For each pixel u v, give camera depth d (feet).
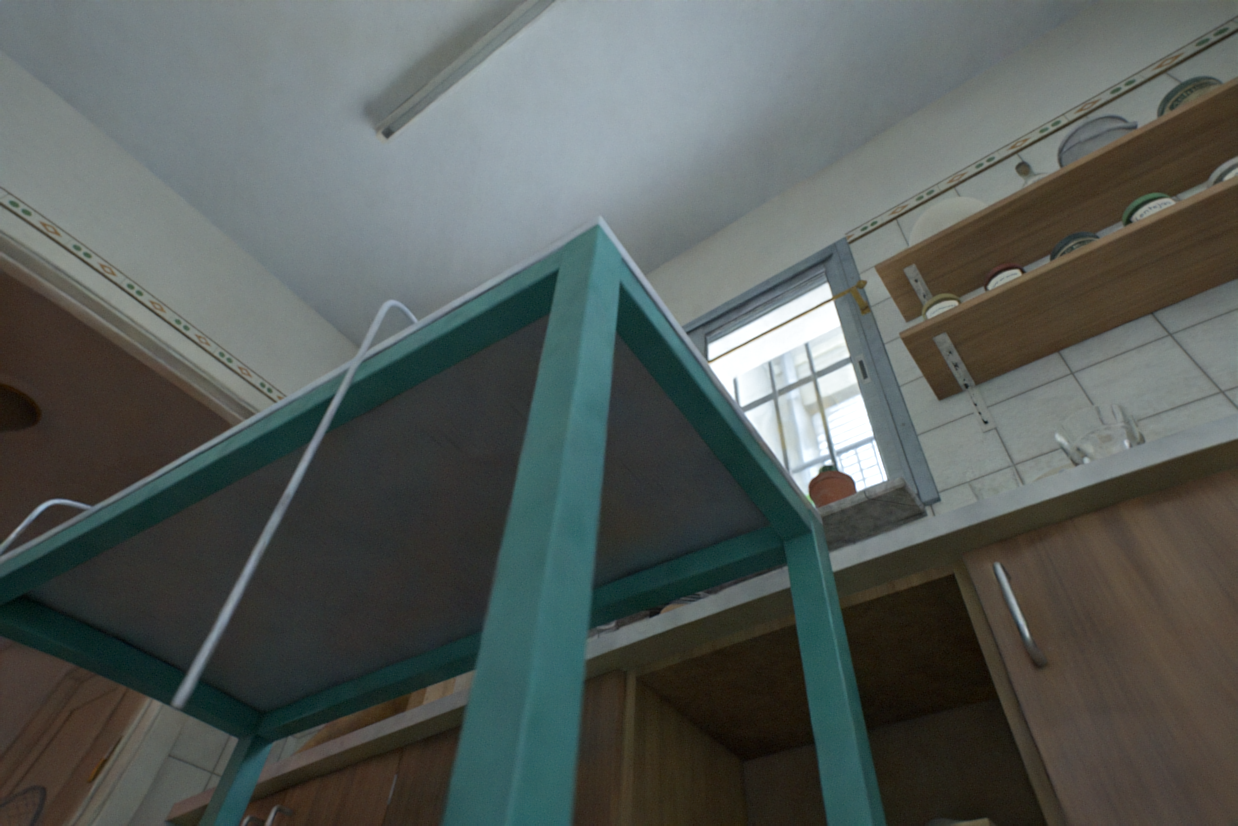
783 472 2.851
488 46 7.117
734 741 4.036
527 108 7.717
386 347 2.532
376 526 3.143
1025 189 5.022
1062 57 6.732
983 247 5.262
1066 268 4.349
